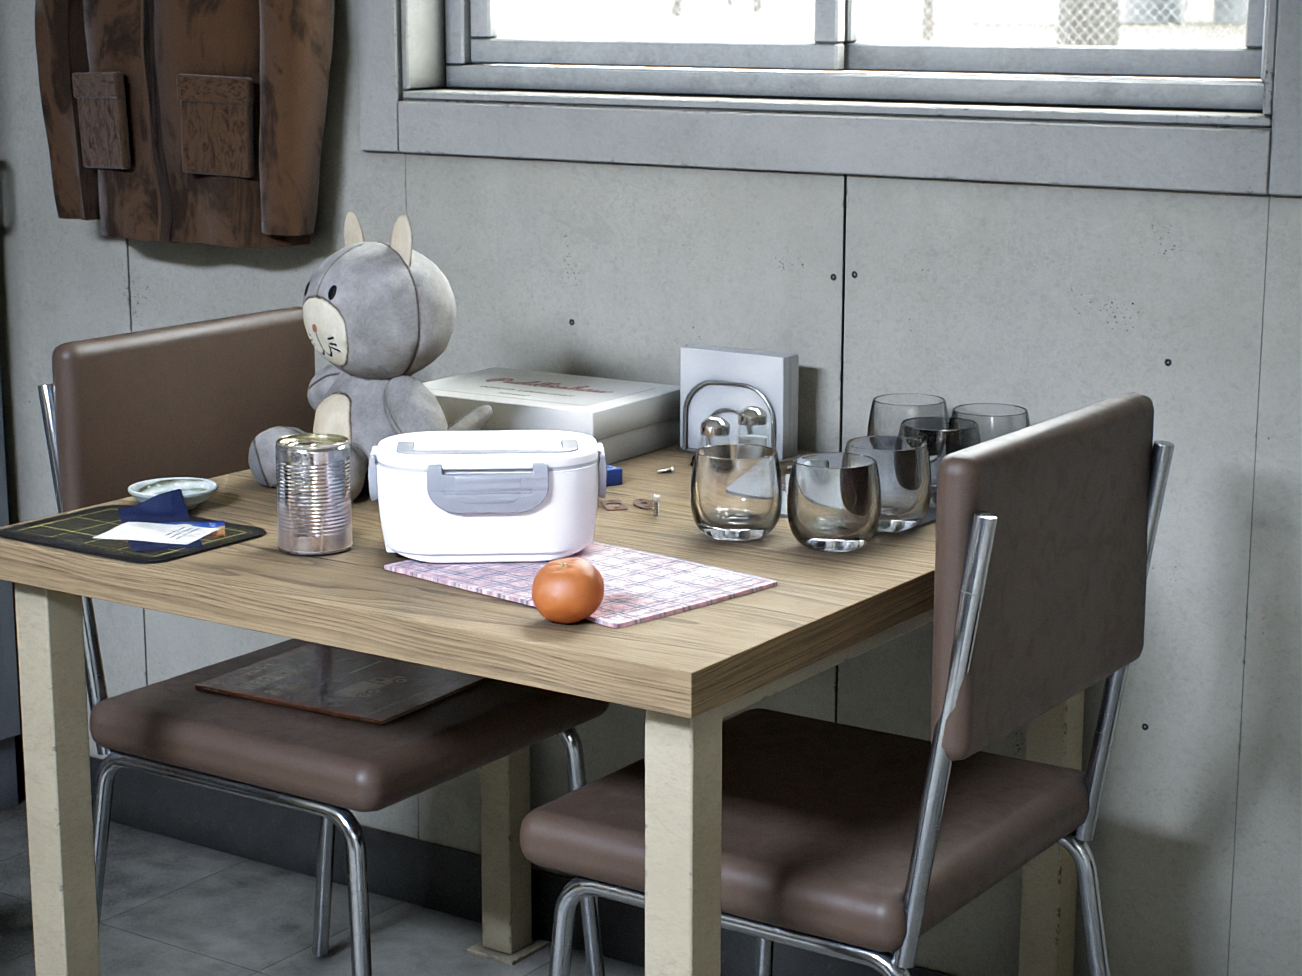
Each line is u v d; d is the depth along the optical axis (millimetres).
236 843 3608
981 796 2412
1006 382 2751
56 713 2490
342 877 3493
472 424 2754
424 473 2279
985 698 2112
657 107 2962
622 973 3183
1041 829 2380
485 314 3167
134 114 3310
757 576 2267
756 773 2483
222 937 3303
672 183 2964
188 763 2657
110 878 3522
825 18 2899
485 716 2685
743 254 2923
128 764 2739
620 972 3186
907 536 2452
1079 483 2231
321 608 2185
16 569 2417
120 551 2372
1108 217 2646
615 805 2385
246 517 2539
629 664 1995
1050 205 2683
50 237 3616
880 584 2254
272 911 3397
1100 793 2474
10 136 3628
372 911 3397
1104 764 2462
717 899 2089
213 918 3371
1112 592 2329
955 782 2455
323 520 2358
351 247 2645
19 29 3577
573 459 2296
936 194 2761
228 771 2621
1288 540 2592
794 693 2991
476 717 2677
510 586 2226
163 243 3483
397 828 3418
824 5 2897
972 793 2421
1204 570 2653
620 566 2304
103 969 3196
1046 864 2738
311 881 3511
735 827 2322
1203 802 2702
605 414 2795
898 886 2173
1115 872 2780
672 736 2033
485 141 3102
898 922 2145
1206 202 2579
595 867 2321
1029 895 2757
